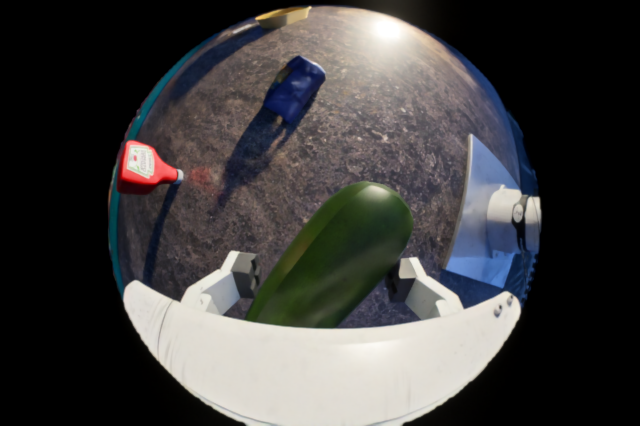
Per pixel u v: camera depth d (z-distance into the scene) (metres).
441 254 0.345
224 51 0.304
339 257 0.079
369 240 0.078
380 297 0.344
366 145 0.331
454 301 0.069
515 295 1.216
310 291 0.080
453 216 0.342
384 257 0.080
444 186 0.339
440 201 0.340
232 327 0.050
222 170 0.325
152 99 0.310
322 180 0.332
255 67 0.314
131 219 0.318
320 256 0.081
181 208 0.325
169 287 0.331
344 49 0.318
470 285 0.352
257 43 0.308
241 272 0.084
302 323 0.080
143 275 0.327
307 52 0.316
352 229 0.079
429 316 0.072
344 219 0.081
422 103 0.329
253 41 0.306
